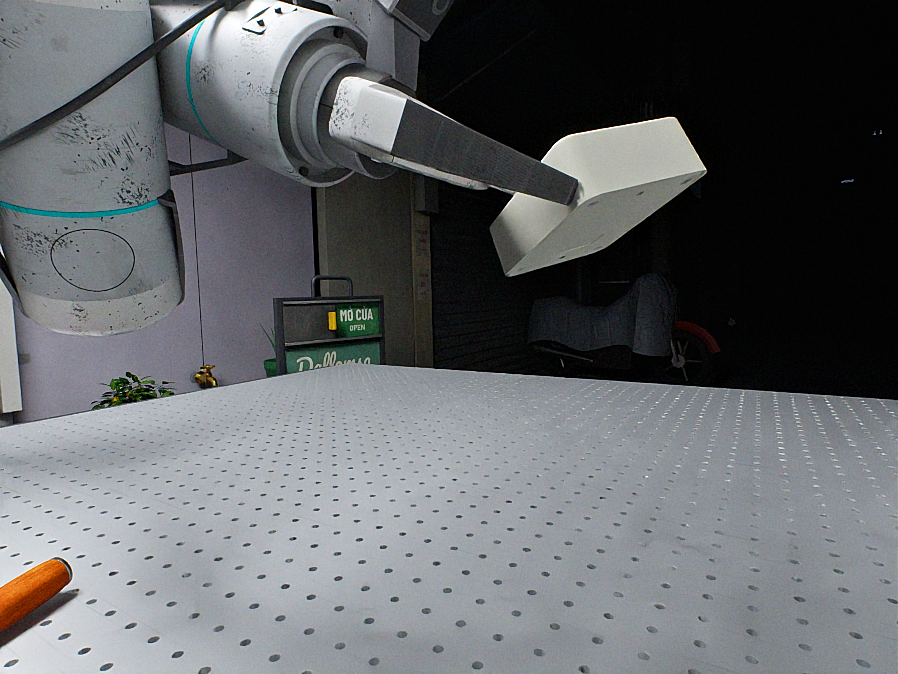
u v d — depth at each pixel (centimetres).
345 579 35.8
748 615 30.8
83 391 191.9
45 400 181.8
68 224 29.6
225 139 31.9
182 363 224.4
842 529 41.3
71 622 31.7
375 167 30.1
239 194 246.8
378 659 27.9
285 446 68.0
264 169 258.7
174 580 36.1
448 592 34.5
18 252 30.6
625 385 105.4
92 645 29.5
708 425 73.4
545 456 61.3
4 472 60.2
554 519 44.4
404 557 38.6
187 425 80.6
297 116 29.0
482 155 19.7
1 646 29.6
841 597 32.4
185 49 29.8
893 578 34.3
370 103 19.8
